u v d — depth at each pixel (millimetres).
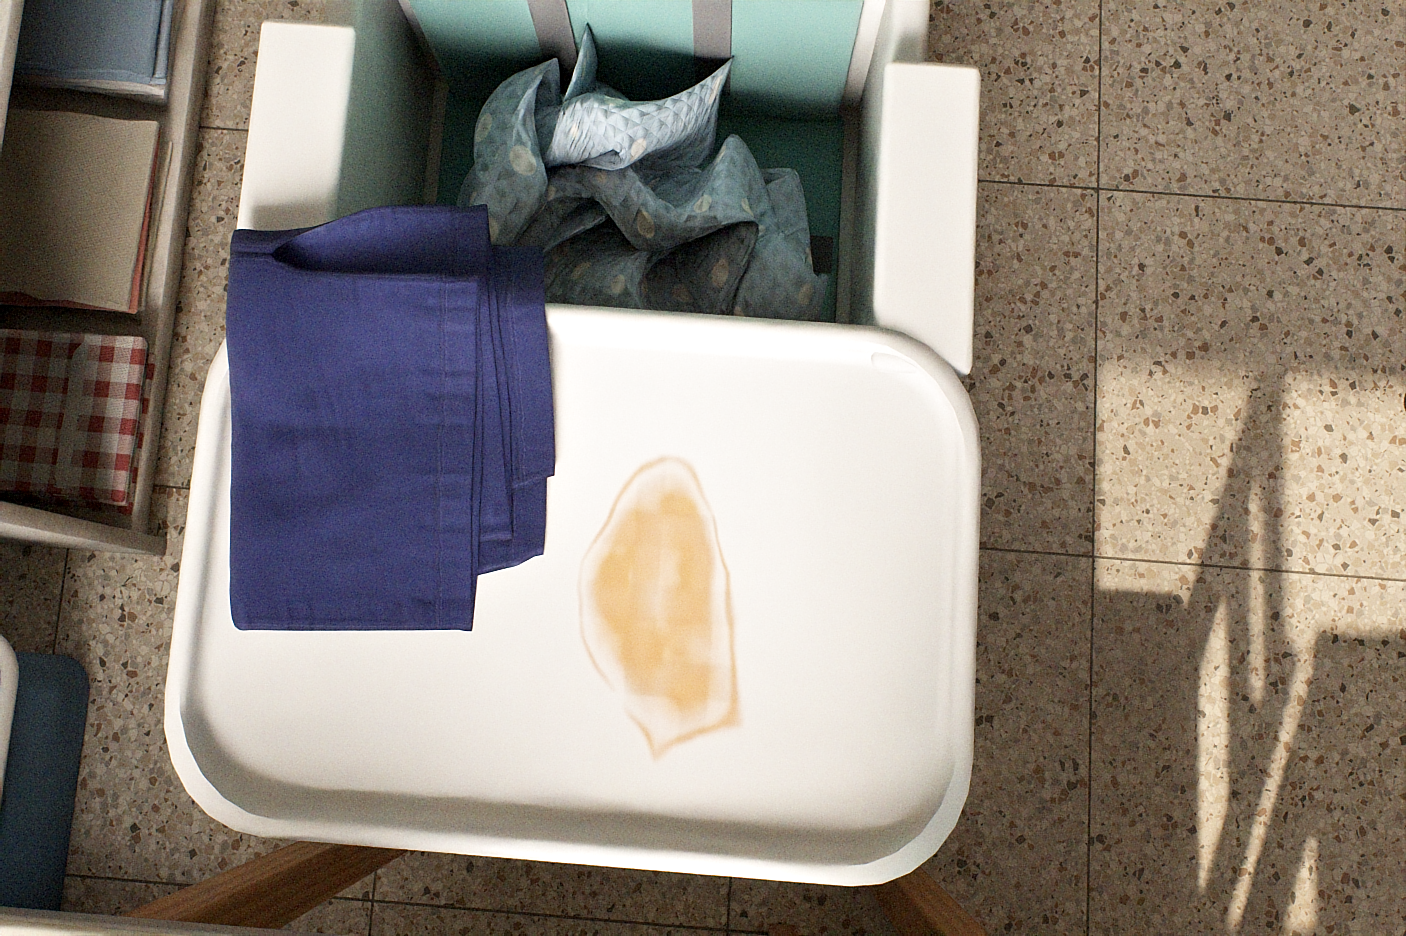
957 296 624
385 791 601
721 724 604
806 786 599
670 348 632
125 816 1312
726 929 1286
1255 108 1413
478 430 620
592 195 721
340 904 1295
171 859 1304
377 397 621
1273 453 1353
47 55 1293
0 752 1144
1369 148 1404
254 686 610
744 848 589
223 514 622
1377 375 1364
